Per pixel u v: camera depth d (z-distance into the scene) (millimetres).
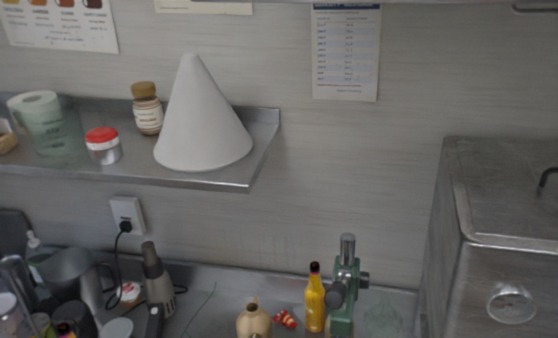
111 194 1286
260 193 1179
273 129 1025
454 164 842
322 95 999
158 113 998
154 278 1231
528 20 843
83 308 1195
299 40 946
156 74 1056
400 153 1037
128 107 1113
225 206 1226
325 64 961
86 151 963
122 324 1206
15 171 931
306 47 951
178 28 986
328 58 953
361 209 1141
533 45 864
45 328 1171
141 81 998
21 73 1130
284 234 1237
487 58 892
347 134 1038
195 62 852
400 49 915
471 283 695
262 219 1224
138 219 1284
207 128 871
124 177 882
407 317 1276
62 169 905
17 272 1227
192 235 1309
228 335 1250
